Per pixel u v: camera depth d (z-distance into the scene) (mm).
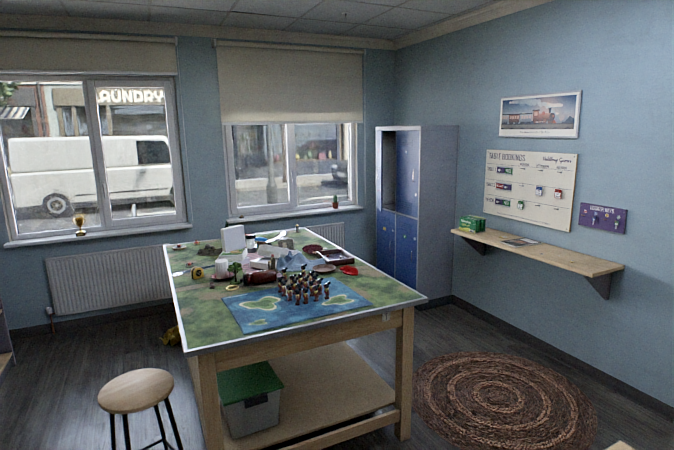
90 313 3864
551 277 3146
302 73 4188
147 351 3422
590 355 2910
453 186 3974
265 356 1906
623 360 2692
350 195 4906
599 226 2733
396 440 2390
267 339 1825
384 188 4559
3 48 3121
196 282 2467
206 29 3783
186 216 4128
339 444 2369
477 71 3596
